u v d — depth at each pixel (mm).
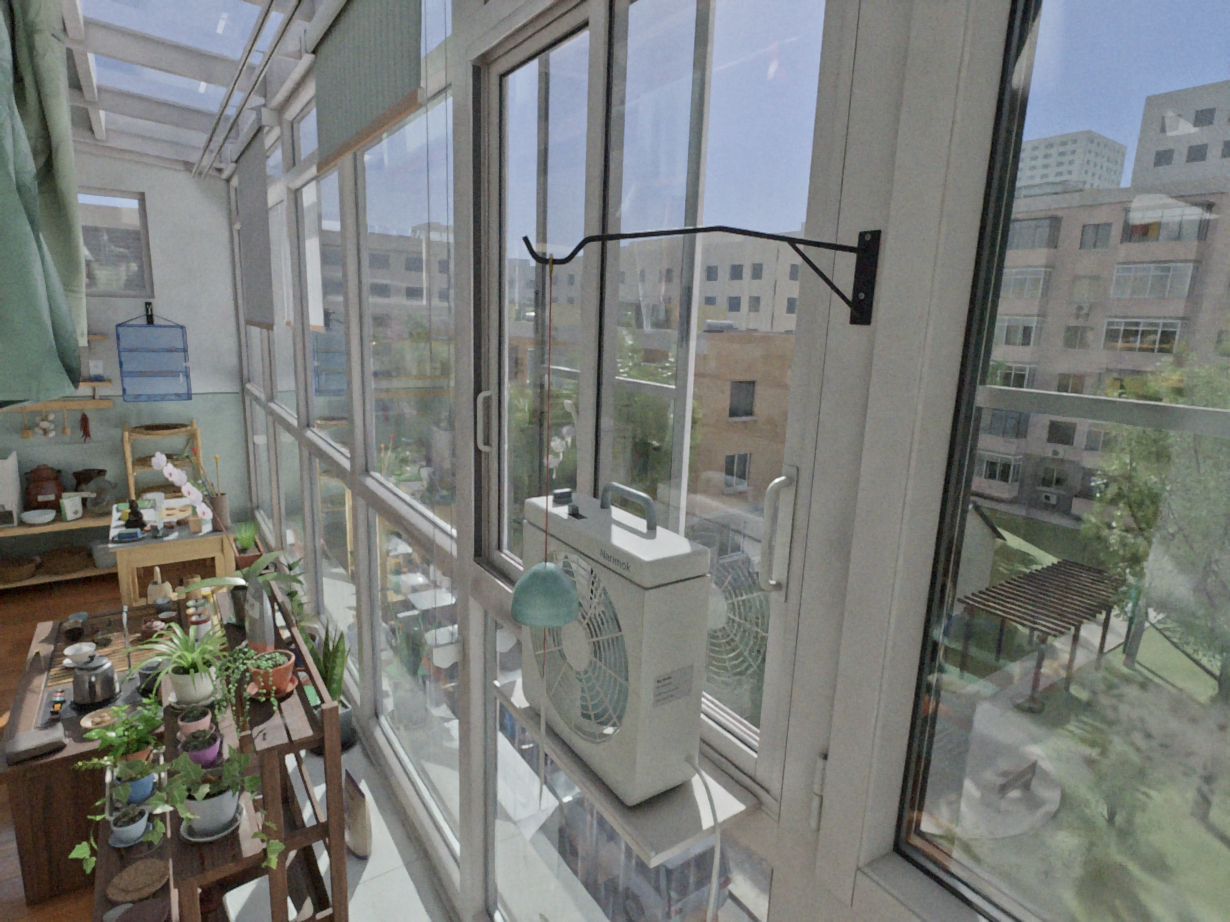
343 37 1852
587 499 993
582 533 855
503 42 1321
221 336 4940
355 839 2070
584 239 645
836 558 724
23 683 2421
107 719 2186
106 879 1643
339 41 1888
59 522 4215
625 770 817
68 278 733
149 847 2240
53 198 733
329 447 2858
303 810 2276
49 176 734
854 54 658
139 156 4444
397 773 2334
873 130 647
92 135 4237
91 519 4296
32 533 4532
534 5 1144
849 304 668
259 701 1572
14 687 3235
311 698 2753
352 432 2431
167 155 4467
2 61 584
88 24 2629
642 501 867
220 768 1541
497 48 1343
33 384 620
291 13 1952
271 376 4133
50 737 2074
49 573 4293
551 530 922
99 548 4390
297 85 2678
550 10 1170
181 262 4721
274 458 4233
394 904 1930
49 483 4361
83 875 2146
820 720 761
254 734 1451
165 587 3597
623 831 795
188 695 1926
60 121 709
